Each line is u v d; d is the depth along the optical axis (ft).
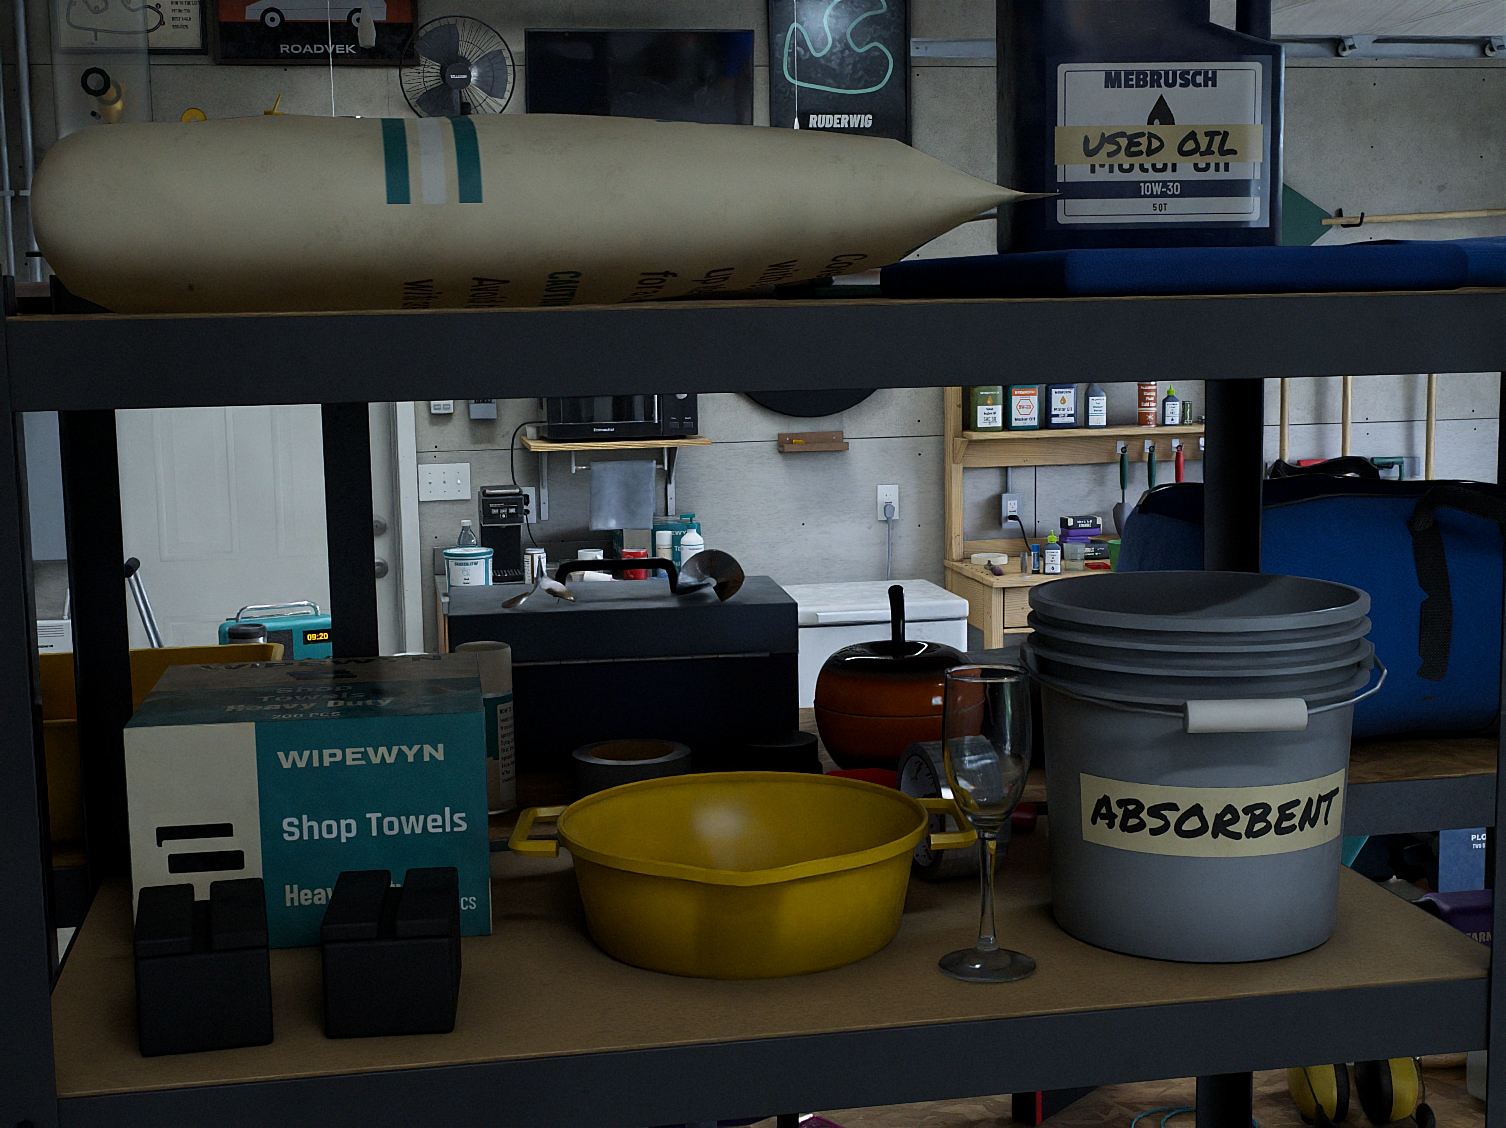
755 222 4.095
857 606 20.548
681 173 4.058
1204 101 4.858
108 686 5.316
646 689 6.480
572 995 4.391
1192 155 4.873
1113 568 21.401
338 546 5.485
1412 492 7.323
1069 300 4.059
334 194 3.936
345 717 4.697
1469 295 4.198
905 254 4.293
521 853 4.622
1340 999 4.355
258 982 4.102
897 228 4.163
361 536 5.493
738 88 21.306
